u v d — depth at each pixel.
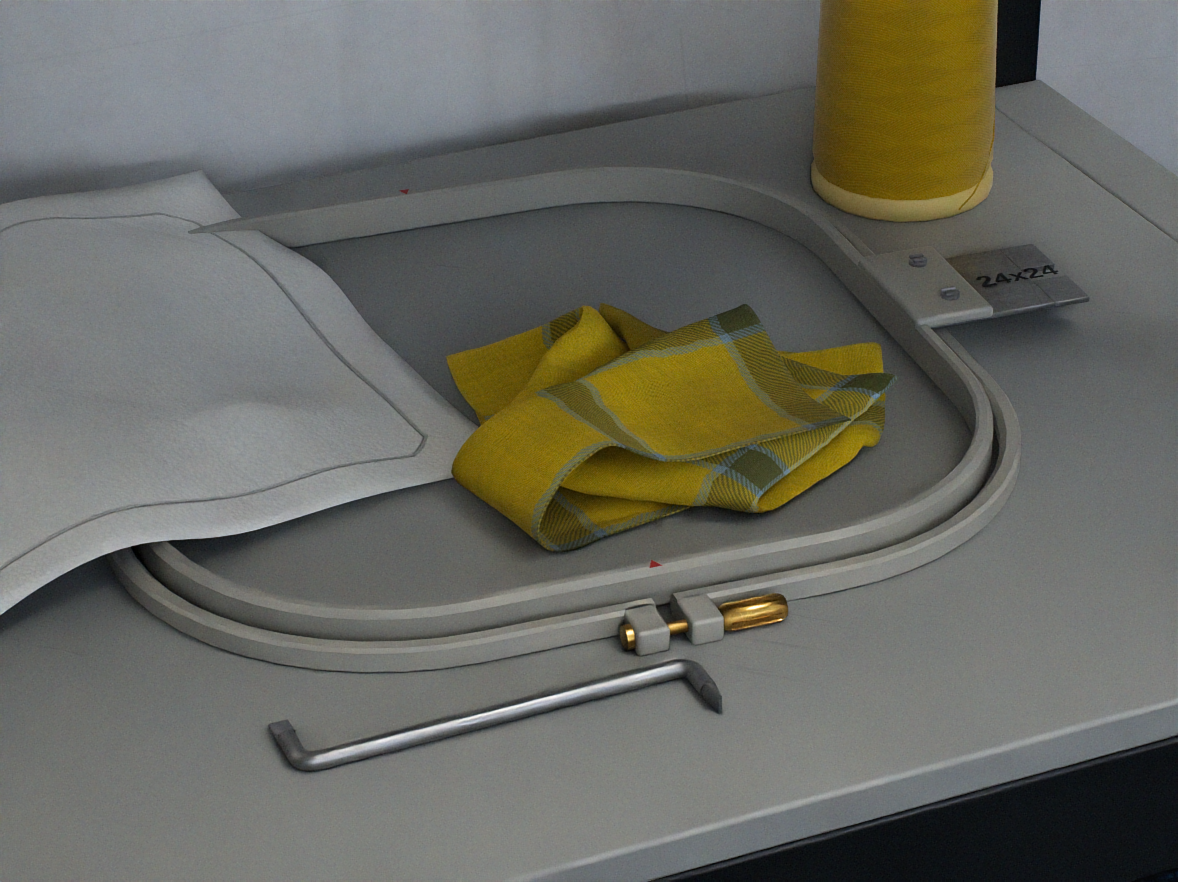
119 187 0.968
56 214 0.948
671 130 1.052
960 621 0.775
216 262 0.936
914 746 0.727
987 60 0.970
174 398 0.855
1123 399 0.877
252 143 1.035
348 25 1.029
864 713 0.739
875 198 0.982
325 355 0.904
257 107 1.030
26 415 0.837
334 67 1.034
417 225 0.983
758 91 1.107
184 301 0.917
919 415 0.870
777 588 0.780
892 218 0.982
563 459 0.799
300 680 0.756
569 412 0.824
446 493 0.835
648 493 0.819
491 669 0.759
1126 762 0.746
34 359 0.872
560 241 0.975
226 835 0.700
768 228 0.981
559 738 0.732
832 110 0.979
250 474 0.830
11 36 0.983
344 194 1.009
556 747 0.729
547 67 1.067
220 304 0.920
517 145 1.042
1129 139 1.187
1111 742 0.740
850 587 0.788
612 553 0.806
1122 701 0.742
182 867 0.690
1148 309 0.927
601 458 0.826
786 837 0.711
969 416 0.859
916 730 0.733
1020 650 0.763
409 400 0.879
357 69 1.038
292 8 1.017
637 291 0.943
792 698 0.745
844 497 0.830
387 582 0.795
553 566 0.801
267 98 1.029
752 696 0.746
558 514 0.822
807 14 1.100
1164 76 1.179
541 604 0.768
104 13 0.992
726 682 0.752
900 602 0.783
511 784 0.716
